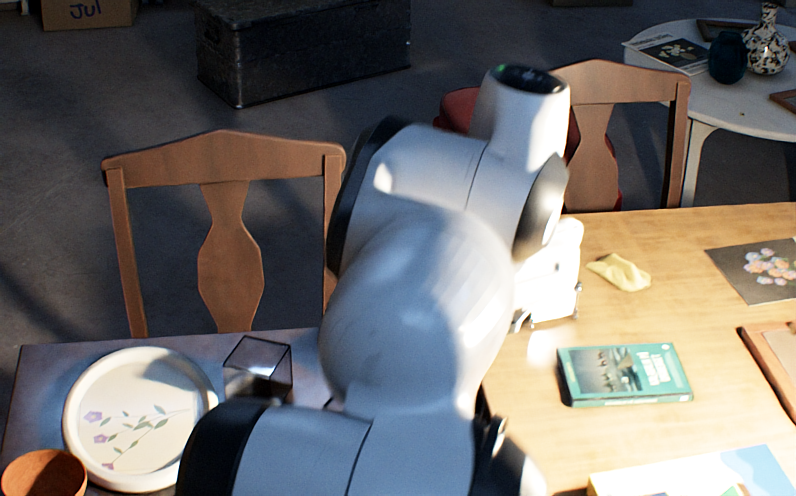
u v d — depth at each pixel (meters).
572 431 1.652
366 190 0.847
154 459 1.590
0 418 2.805
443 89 4.530
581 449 1.618
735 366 1.780
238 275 2.136
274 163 2.062
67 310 3.220
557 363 1.790
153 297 3.283
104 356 1.806
